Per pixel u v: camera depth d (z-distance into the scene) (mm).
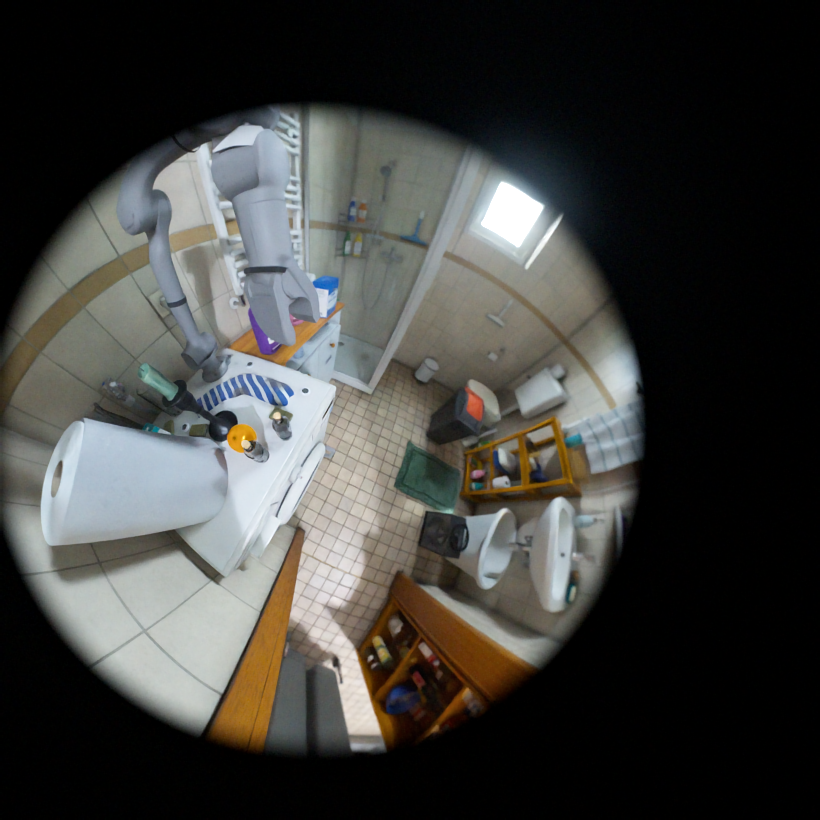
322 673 365
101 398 219
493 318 699
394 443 1251
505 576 406
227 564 239
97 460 70
